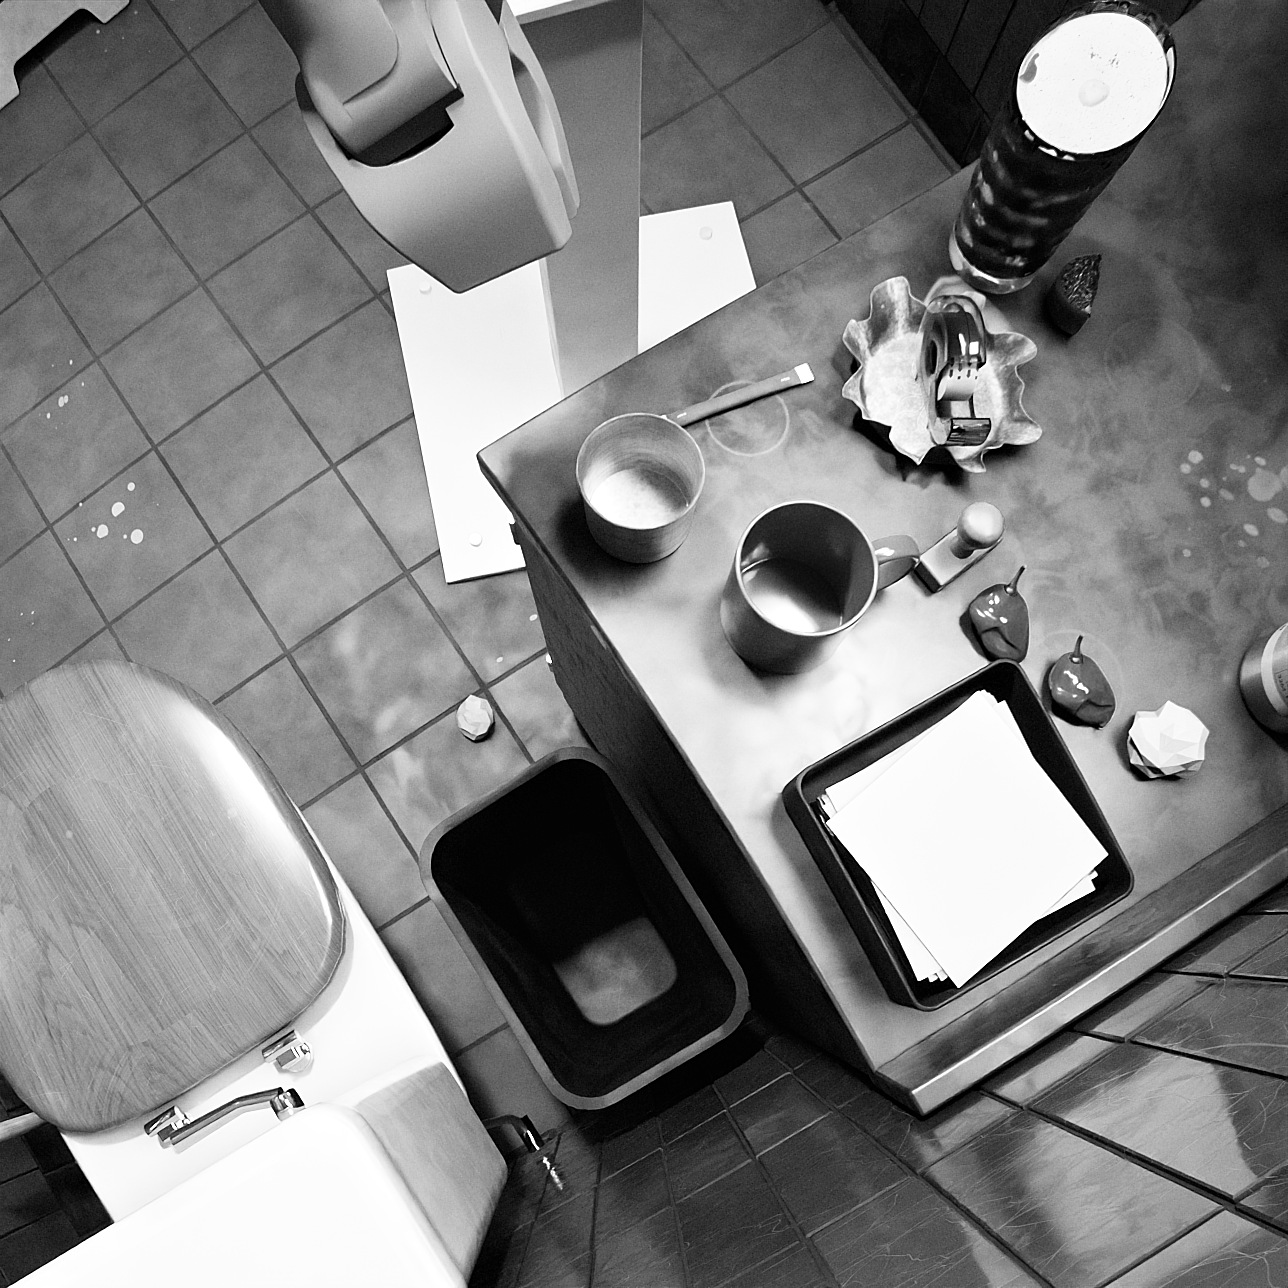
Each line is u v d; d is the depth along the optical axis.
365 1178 0.670
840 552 0.592
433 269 0.439
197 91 1.436
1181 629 0.601
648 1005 1.418
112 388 1.499
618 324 1.135
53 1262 0.720
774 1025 1.182
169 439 1.489
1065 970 0.591
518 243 0.419
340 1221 0.674
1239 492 0.585
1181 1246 0.303
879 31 1.219
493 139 0.372
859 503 0.635
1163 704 0.608
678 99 1.311
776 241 1.308
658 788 0.949
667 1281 0.595
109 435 1.505
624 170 0.854
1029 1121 0.481
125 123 1.461
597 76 0.734
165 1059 1.068
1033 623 0.620
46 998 1.086
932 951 0.601
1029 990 0.603
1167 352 0.586
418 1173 0.750
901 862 0.601
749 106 1.294
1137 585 0.604
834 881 0.634
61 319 1.505
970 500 0.621
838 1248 0.489
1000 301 0.603
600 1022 1.437
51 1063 1.092
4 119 1.497
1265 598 0.588
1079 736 0.621
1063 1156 0.422
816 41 1.269
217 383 1.469
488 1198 0.897
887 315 0.606
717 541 0.654
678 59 1.305
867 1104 0.681
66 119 1.478
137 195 1.468
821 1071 0.845
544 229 0.410
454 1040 1.481
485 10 0.356
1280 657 0.547
